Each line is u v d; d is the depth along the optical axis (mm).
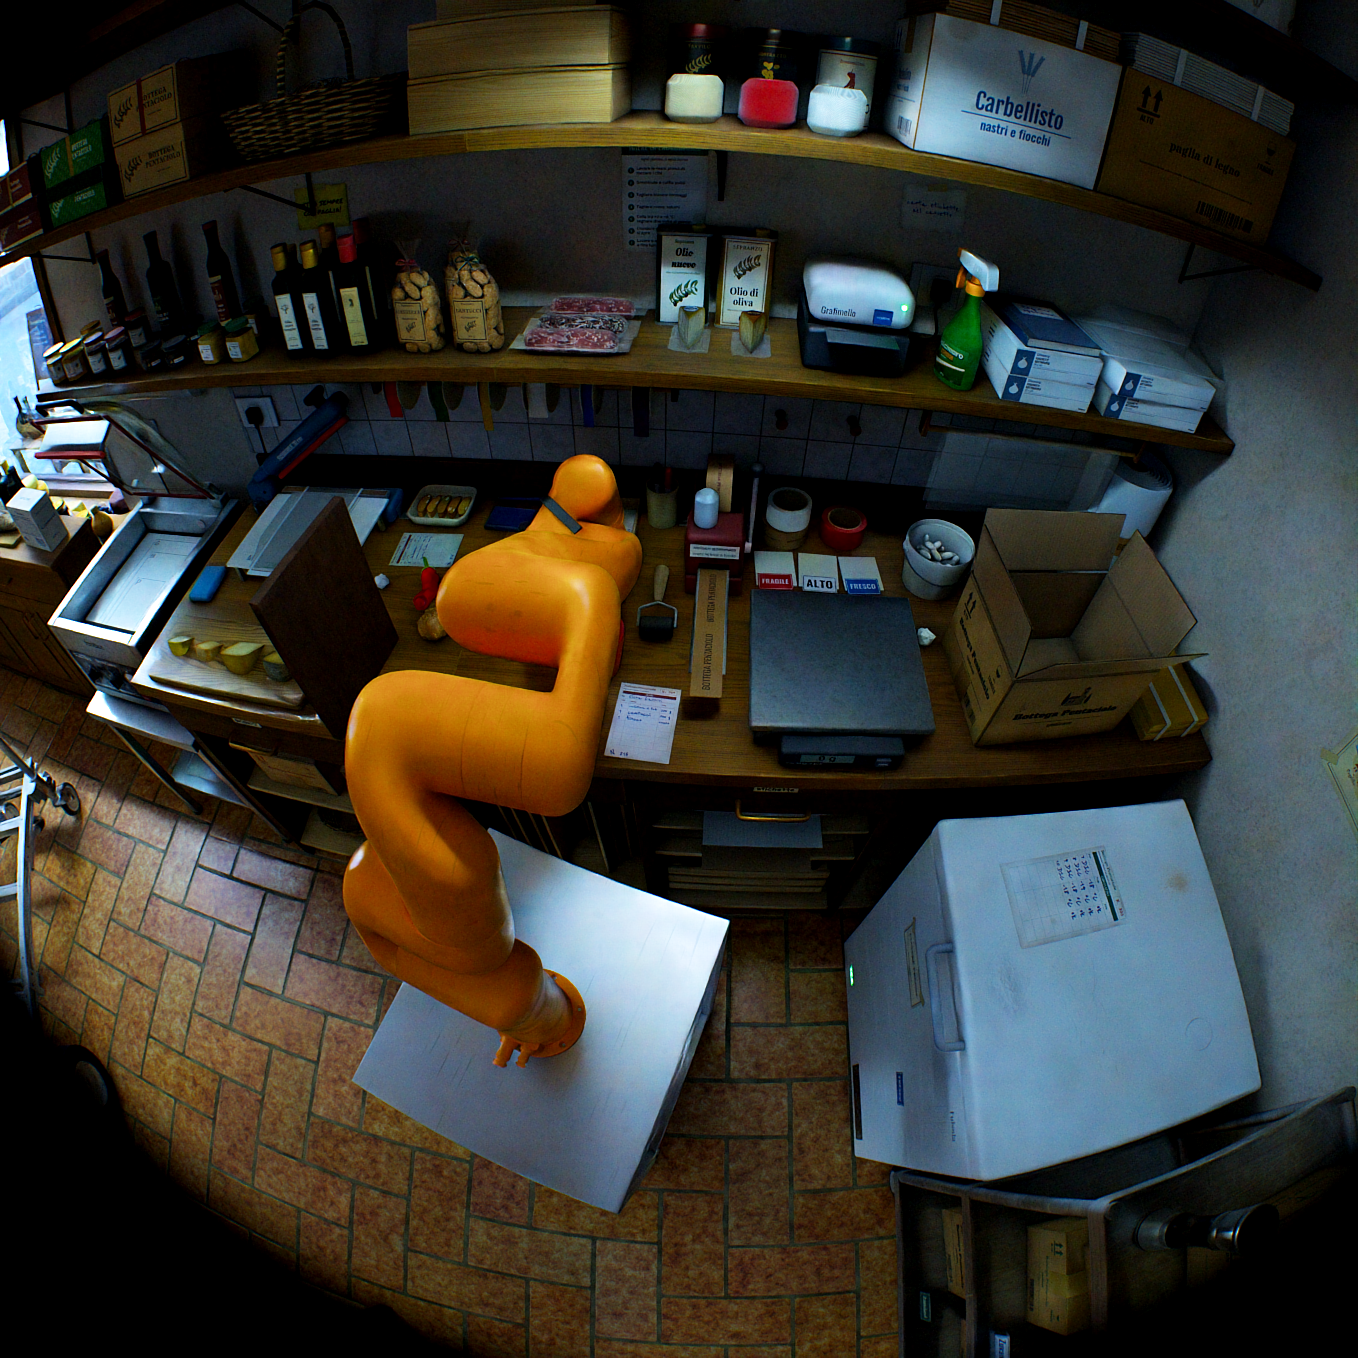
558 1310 735
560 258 1122
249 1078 994
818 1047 1364
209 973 1176
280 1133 908
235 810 1582
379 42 802
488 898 410
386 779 369
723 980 1489
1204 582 1160
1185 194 766
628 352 1046
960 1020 775
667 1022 707
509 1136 556
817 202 1062
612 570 650
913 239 1104
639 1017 708
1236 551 1066
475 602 453
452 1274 751
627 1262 877
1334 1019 574
